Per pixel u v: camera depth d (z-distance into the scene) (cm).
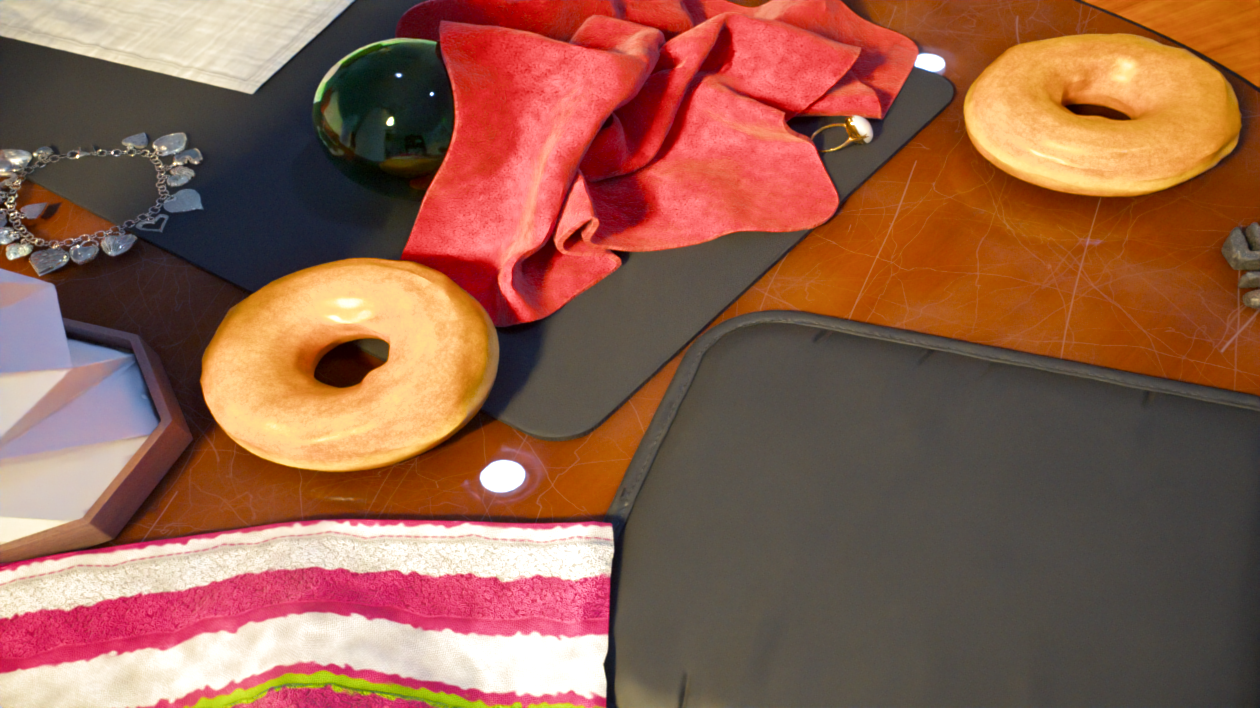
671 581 36.4
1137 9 54.2
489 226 45.3
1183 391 40.3
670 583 36.4
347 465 38.2
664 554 37.0
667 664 34.7
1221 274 43.9
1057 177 44.8
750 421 40.0
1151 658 34.1
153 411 41.0
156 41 55.5
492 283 44.6
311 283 40.9
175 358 44.0
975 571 36.1
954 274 44.6
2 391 33.5
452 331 39.2
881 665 34.3
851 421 39.8
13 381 33.7
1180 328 42.4
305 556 37.1
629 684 34.4
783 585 36.1
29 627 36.5
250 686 33.4
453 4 47.0
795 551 36.8
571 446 40.5
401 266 41.5
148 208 48.7
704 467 39.0
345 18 56.3
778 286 44.7
